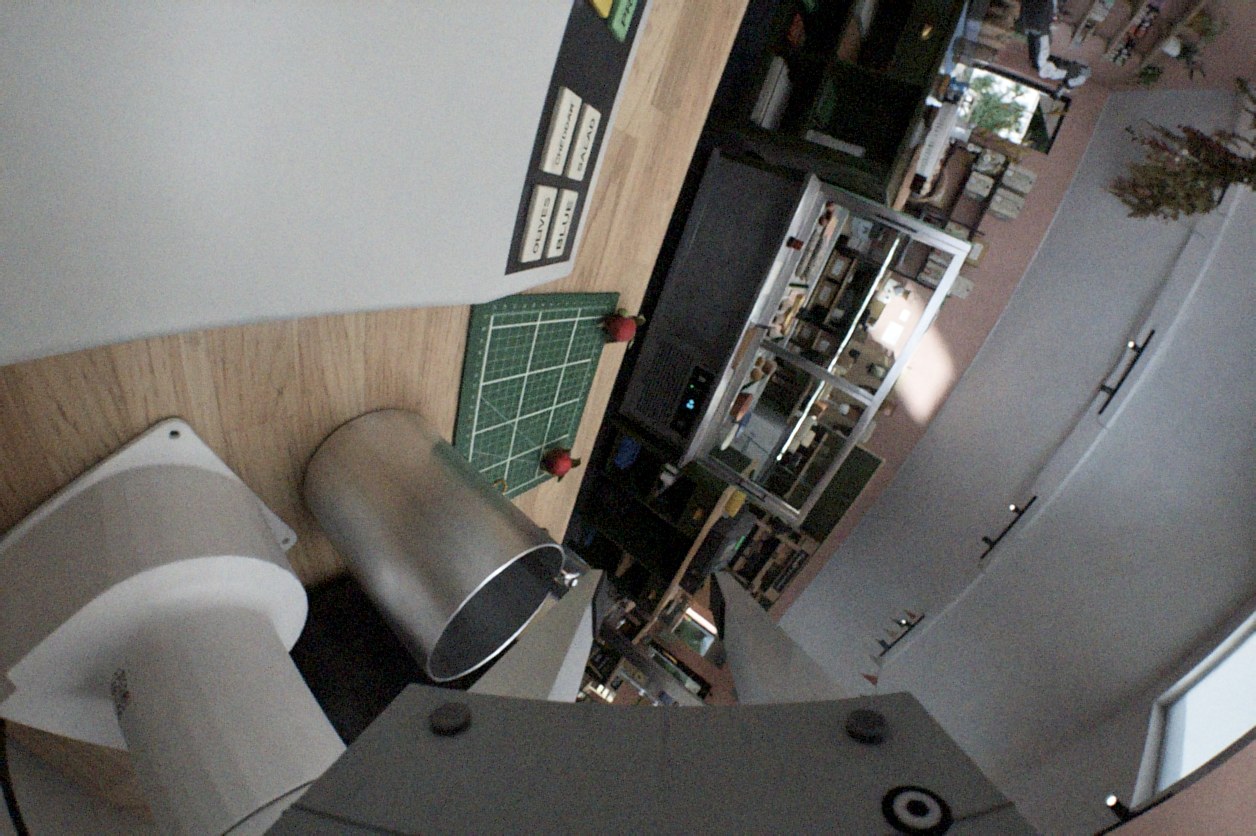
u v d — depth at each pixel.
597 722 0.054
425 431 0.269
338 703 0.217
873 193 1.829
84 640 0.095
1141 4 1.897
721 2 0.300
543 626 0.124
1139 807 1.083
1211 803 0.361
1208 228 2.350
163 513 0.136
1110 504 3.085
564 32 0.152
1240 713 1.093
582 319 0.394
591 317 0.404
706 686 7.238
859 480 4.100
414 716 0.052
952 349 5.327
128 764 0.175
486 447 0.376
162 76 0.064
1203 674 1.750
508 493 0.447
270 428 0.205
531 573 0.266
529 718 0.054
